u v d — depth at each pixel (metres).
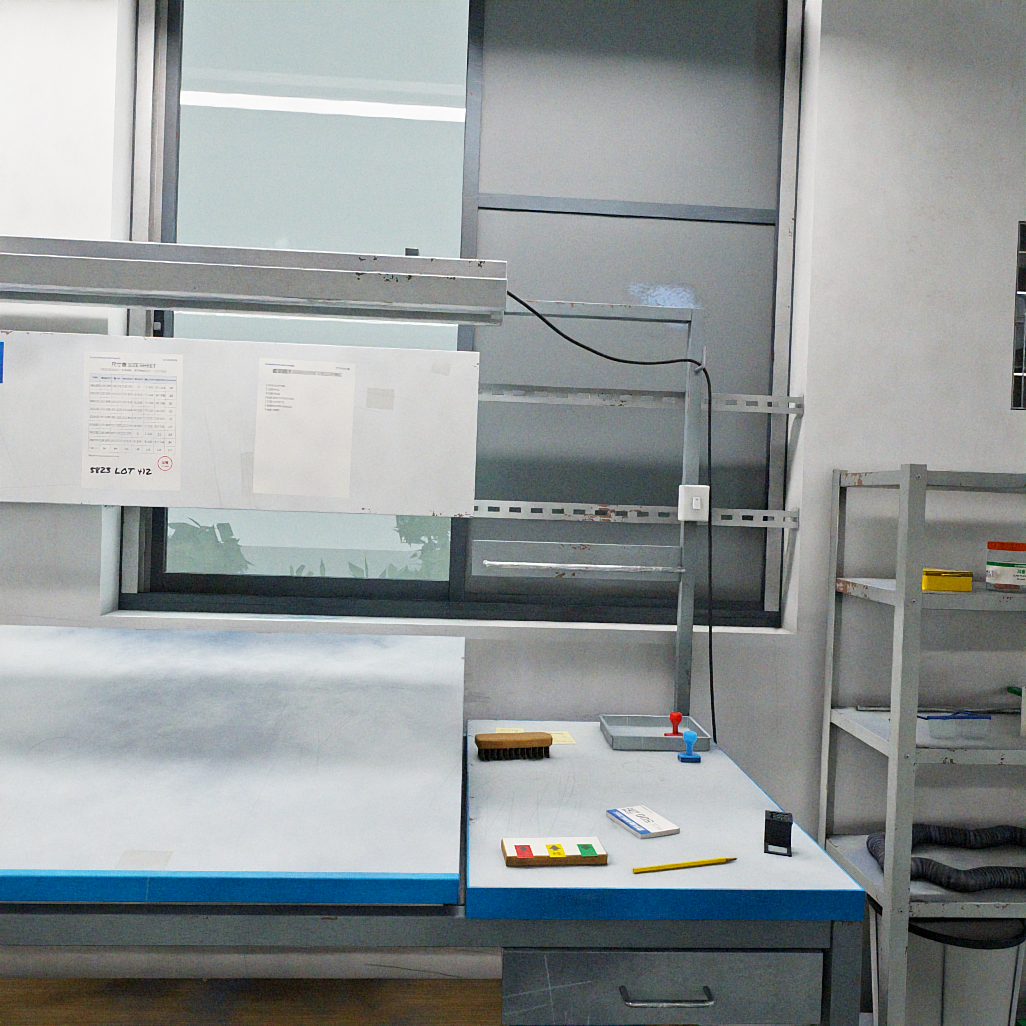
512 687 1.937
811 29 2.013
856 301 1.974
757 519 1.979
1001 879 1.688
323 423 1.852
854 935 1.095
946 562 1.995
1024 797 2.015
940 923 1.933
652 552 1.900
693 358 1.892
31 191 1.859
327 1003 1.797
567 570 1.889
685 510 1.855
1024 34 1.989
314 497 1.853
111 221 1.872
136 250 1.441
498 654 1.934
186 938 1.048
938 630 1.996
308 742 1.396
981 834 1.891
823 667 1.981
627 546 1.896
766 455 2.084
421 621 1.967
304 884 1.049
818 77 1.961
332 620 1.934
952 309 1.988
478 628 1.931
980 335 1.993
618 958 1.081
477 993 1.852
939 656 1.997
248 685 1.580
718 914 1.083
